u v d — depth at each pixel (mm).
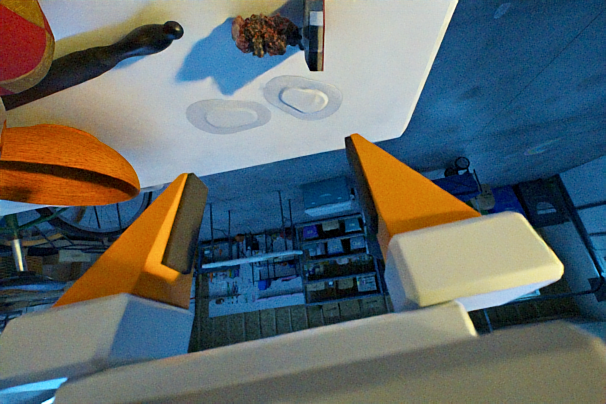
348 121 276
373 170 55
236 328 5875
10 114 190
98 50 143
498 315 5222
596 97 2025
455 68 1415
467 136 2389
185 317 55
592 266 4578
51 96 179
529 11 1120
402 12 158
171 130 241
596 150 3631
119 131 230
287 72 192
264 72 189
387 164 56
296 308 5830
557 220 4758
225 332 5882
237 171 2343
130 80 177
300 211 4542
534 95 1841
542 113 2157
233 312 5895
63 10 128
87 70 147
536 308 5130
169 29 135
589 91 1911
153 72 173
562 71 1604
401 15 160
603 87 1885
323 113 252
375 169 56
